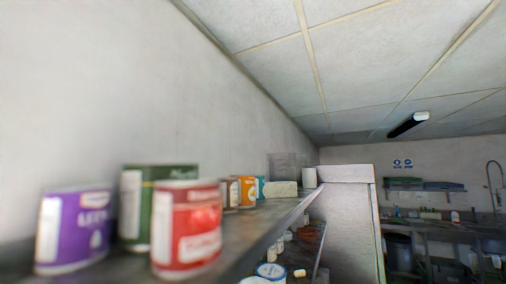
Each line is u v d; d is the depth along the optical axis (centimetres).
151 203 32.6
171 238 23.4
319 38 79.5
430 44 85.1
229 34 76.0
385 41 82.4
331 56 92.5
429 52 91.1
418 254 360.0
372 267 154.8
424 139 374.0
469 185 339.2
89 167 36.4
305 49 86.6
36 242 28.6
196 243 24.0
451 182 338.7
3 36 28.0
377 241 155.2
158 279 22.5
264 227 42.1
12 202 27.6
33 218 29.4
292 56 91.7
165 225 23.8
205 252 24.6
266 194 85.7
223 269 24.6
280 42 81.5
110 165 39.8
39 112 30.9
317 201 179.1
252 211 59.0
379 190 398.2
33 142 30.0
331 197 174.0
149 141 48.5
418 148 376.8
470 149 343.6
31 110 30.1
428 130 287.2
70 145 34.1
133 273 24.0
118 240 33.5
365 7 64.7
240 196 65.1
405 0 62.4
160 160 51.0
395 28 74.8
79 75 36.1
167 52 56.0
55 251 25.0
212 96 75.1
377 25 73.0
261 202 75.2
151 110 49.7
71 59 35.2
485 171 332.2
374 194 159.5
